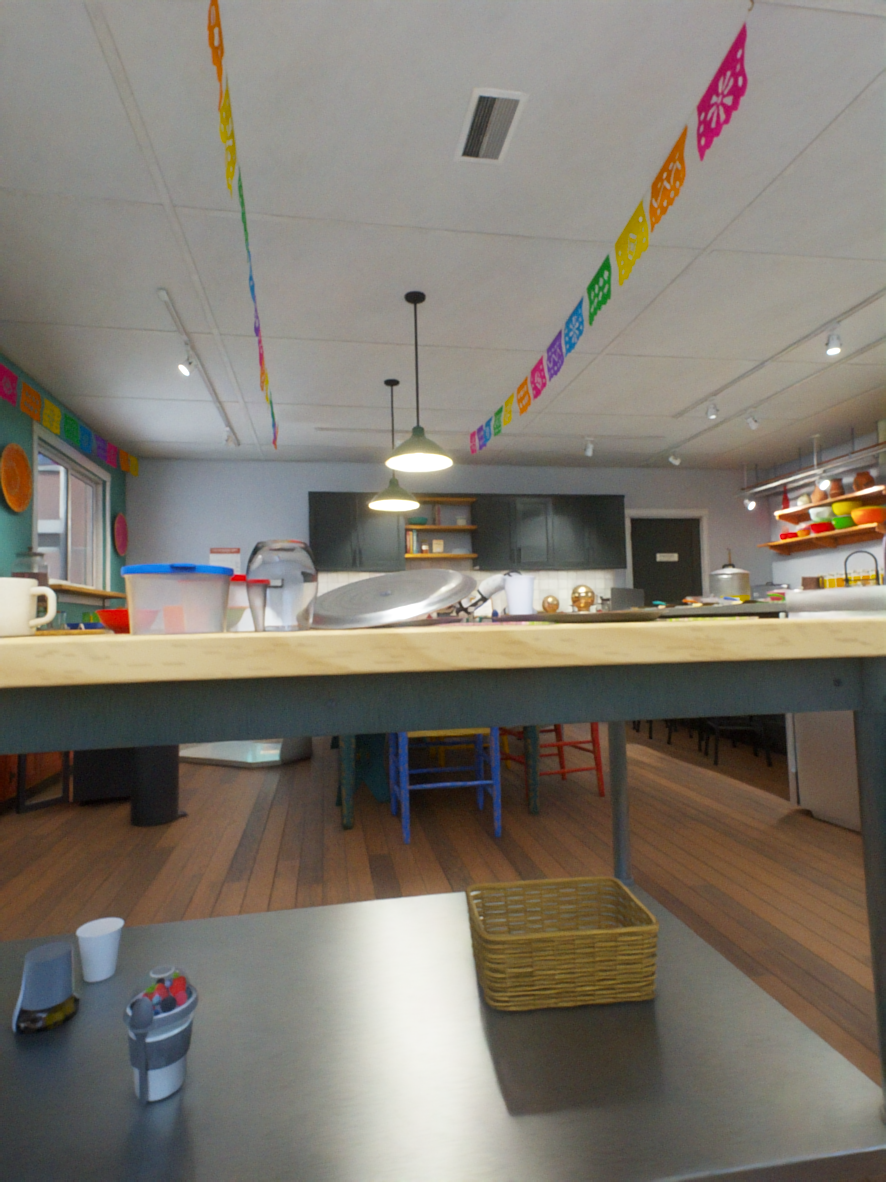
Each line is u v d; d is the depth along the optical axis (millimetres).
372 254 3180
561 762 3632
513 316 3850
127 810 3259
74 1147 825
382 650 687
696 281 3518
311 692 729
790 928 1880
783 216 2983
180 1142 824
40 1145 831
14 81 2184
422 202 2803
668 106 2332
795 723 2939
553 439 6456
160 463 6833
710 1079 910
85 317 3769
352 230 2987
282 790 3559
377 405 5336
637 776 3689
